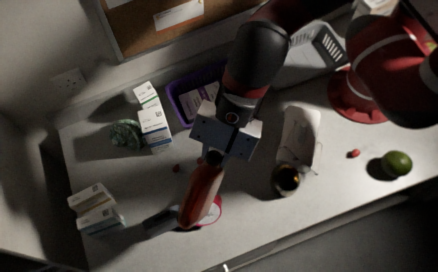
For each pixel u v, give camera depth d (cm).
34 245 102.4
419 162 106.8
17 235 95.2
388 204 168.9
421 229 180.2
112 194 114.1
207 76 131.2
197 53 125.6
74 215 146.1
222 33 121.6
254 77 63.9
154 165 118.1
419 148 108.6
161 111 107.2
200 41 120.8
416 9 82.5
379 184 105.5
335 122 115.9
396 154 101.8
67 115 124.6
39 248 104.7
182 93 128.3
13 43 94.5
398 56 81.3
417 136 110.3
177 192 112.8
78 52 105.2
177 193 112.7
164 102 128.8
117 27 101.0
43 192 123.4
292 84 122.3
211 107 75.5
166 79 128.0
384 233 181.5
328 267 178.0
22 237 97.4
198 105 122.6
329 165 109.9
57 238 120.2
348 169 108.6
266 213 106.1
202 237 105.6
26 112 119.0
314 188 107.4
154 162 118.6
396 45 82.4
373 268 175.4
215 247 103.8
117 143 118.8
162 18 104.2
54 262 111.3
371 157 109.3
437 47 69.5
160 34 109.5
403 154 101.6
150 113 107.4
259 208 107.0
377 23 86.8
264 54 62.0
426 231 179.6
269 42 61.5
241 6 112.2
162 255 104.9
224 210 108.2
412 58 80.2
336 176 108.1
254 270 181.8
